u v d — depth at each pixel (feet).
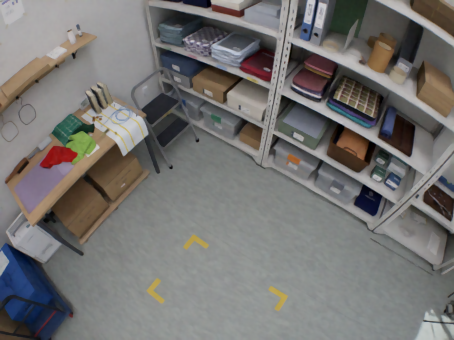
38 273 5.460
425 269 5.852
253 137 7.695
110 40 5.819
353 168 5.762
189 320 5.558
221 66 5.984
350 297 5.709
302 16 5.025
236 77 7.079
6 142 4.591
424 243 5.980
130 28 6.119
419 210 6.604
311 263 6.306
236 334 5.362
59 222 6.909
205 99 7.311
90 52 5.517
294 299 5.801
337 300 5.700
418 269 5.891
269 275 6.176
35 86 4.667
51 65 4.150
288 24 4.157
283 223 6.962
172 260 6.411
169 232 6.840
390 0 2.693
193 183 7.689
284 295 5.870
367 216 6.599
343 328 5.258
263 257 6.445
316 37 4.120
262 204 7.294
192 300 5.841
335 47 4.243
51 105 5.334
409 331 4.862
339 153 5.714
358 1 3.896
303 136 6.092
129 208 7.227
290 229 6.859
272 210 7.186
